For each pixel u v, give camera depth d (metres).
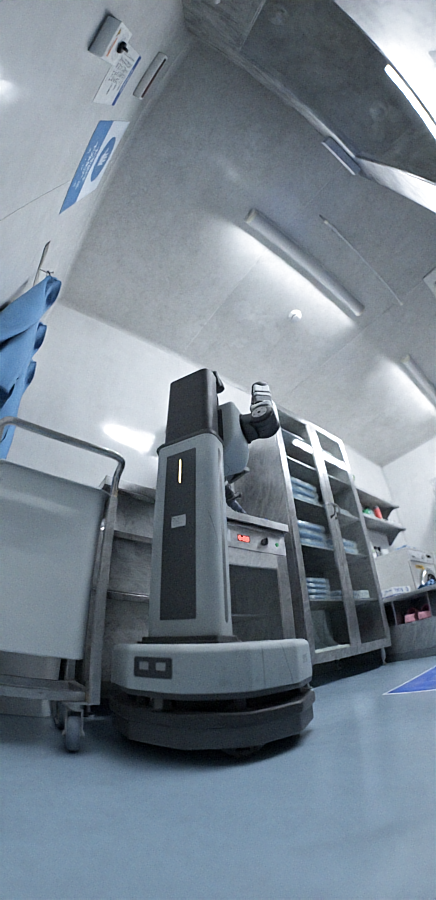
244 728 0.476
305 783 0.330
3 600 0.538
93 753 0.459
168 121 1.241
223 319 2.420
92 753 0.459
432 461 3.719
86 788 0.308
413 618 1.747
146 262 1.989
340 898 0.103
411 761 0.322
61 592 0.621
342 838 0.183
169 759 0.464
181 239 1.867
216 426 1.050
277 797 0.298
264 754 0.479
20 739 0.458
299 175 1.511
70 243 1.578
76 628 0.601
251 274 2.101
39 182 0.667
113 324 2.390
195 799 0.304
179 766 0.430
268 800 0.291
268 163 1.459
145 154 1.390
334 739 0.512
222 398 2.784
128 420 2.029
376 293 2.188
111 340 2.303
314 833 0.201
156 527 0.864
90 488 0.783
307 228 1.802
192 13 0.545
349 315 2.374
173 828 0.228
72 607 0.619
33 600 0.576
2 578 0.558
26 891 0.096
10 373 0.813
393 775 0.295
